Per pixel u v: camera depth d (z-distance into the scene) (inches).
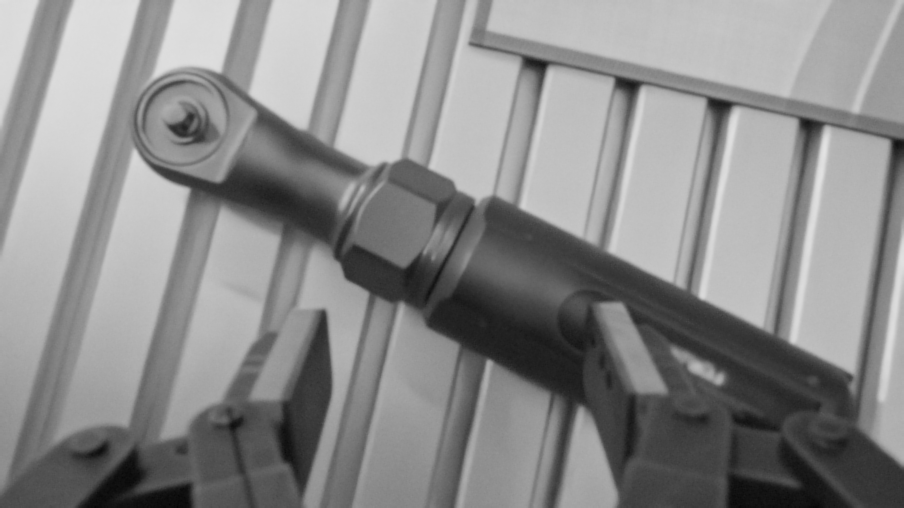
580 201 9.08
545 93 9.24
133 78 9.30
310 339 5.34
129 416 8.61
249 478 3.53
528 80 9.70
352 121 9.08
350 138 9.05
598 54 9.16
